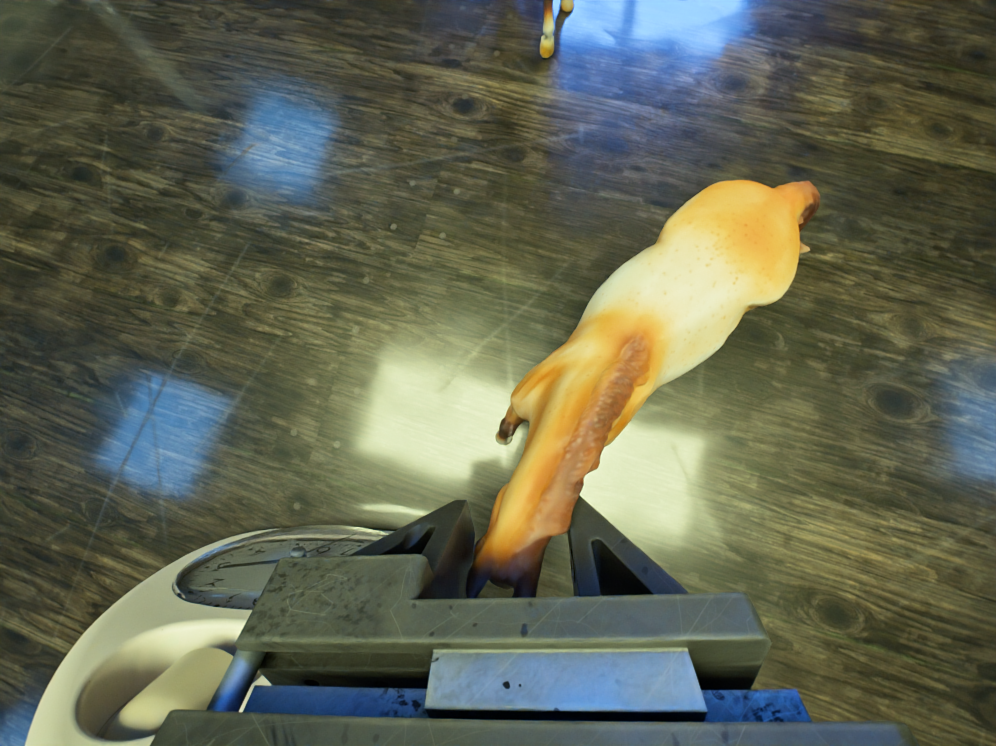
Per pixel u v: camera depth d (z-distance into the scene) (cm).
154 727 11.1
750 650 6.0
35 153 32.5
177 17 33.7
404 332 27.4
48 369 29.0
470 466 25.6
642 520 24.3
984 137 26.7
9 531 27.2
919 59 28.0
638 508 24.5
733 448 24.6
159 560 26.1
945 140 26.9
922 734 21.3
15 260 30.9
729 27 29.6
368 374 27.1
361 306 28.0
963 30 28.1
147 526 26.5
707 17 29.8
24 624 26.0
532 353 26.5
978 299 25.0
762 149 27.7
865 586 22.8
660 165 28.1
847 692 22.0
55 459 27.8
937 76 27.7
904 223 26.1
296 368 27.6
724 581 23.4
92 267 30.2
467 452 25.8
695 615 6.2
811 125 27.8
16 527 27.2
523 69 30.2
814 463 24.1
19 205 31.7
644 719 5.6
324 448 26.5
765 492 24.1
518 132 29.4
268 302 28.6
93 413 28.2
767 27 29.3
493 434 25.8
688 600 6.4
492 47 30.8
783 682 22.3
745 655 6.1
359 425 26.6
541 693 5.9
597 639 6.1
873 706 21.8
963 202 26.1
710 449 24.7
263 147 30.8
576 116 29.2
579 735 5.2
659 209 27.6
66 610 26.0
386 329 27.6
